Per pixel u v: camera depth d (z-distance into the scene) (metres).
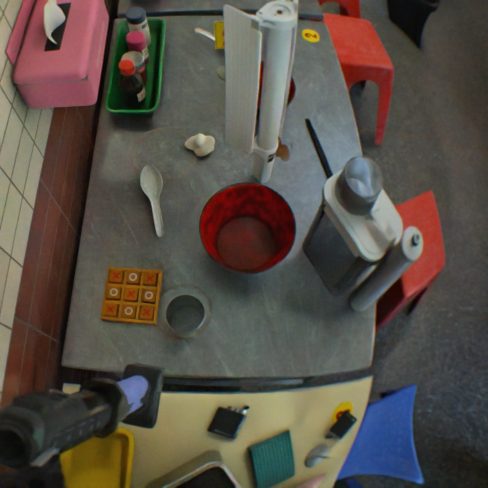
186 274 0.825
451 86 1.529
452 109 1.473
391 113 1.612
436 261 0.881
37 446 0.289
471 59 1.566
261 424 0.663
